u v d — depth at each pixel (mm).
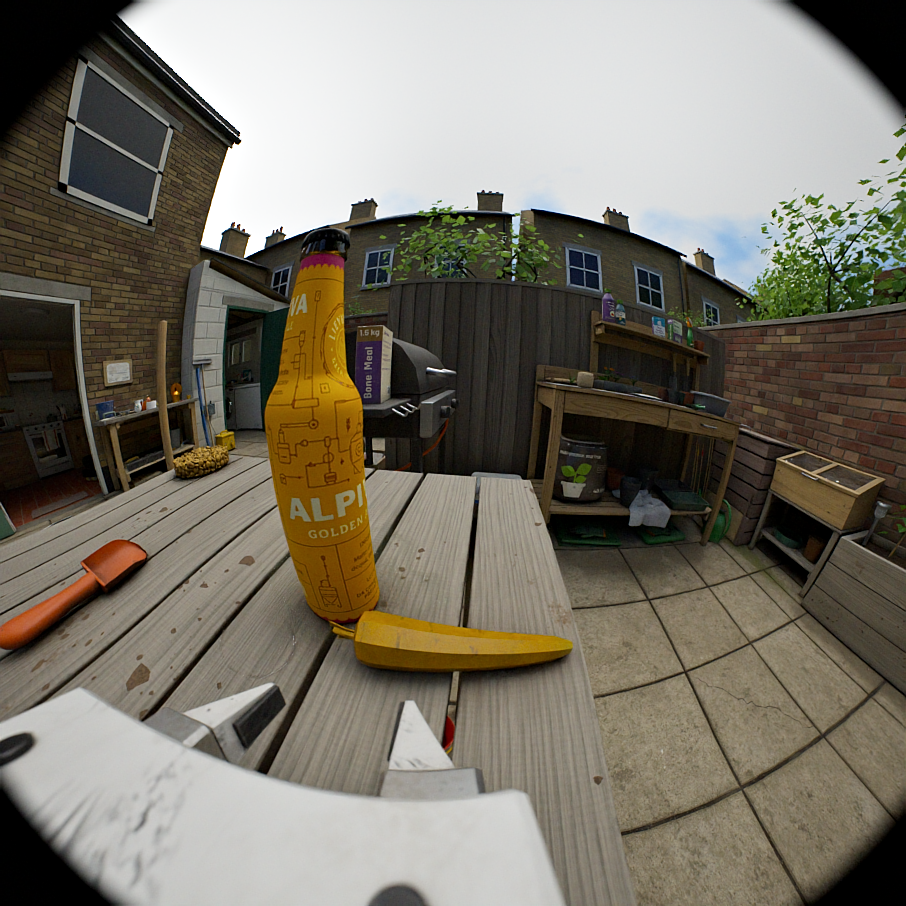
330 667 113
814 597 470
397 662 111
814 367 737
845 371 495
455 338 1651
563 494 1441
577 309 1517
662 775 243
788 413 1069
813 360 733
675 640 717
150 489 250
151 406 1494
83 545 91
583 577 1212
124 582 91
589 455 1365
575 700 99
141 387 1533
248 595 148
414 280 1546
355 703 94
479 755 72
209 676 72
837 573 380
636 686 578
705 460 1700
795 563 835
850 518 399
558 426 1204
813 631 379
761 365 1323
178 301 1732
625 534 1572
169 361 1906
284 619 138
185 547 168
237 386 3843
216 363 2557
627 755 340
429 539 257
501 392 1727
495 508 325
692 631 727
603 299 1347
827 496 538
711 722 322
